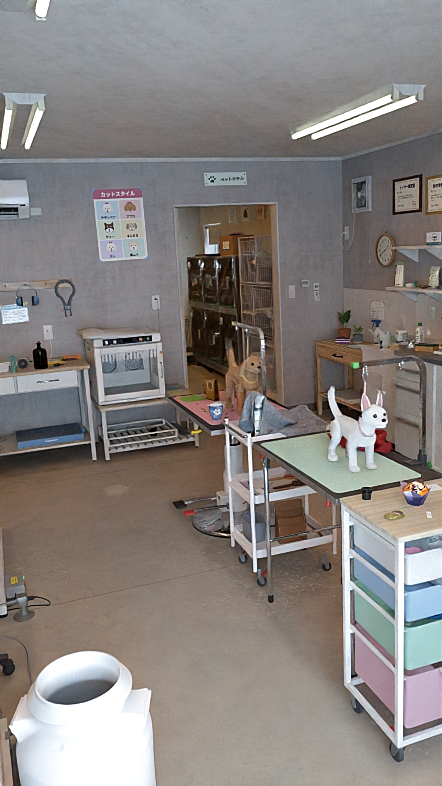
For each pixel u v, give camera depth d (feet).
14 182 16.483
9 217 17.089
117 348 16.926
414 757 6.939
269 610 9.875
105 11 7.008
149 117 12.679
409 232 17.431
